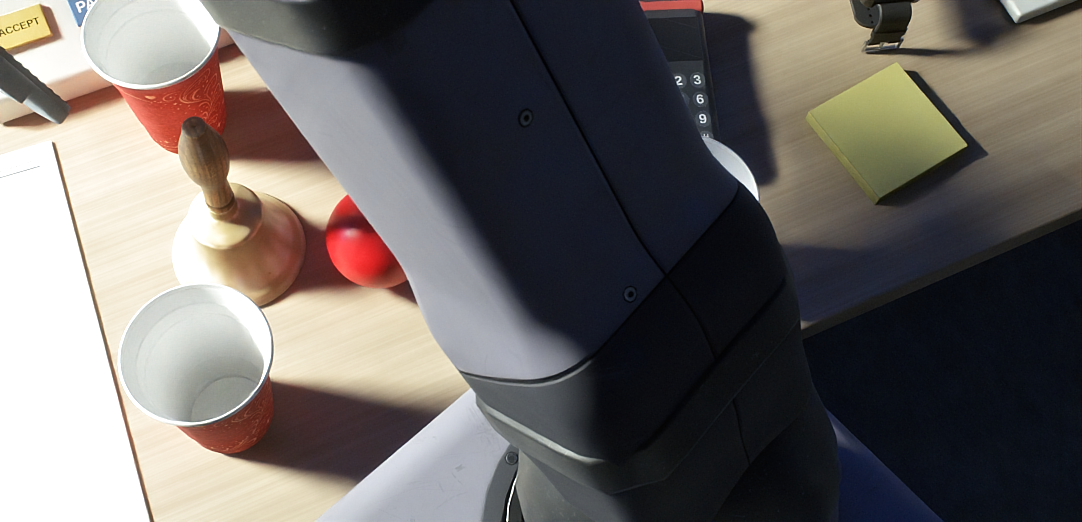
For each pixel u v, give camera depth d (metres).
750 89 0.895
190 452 0.775
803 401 0.402
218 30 0.767
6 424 0.775
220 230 0.771
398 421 0.788
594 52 0.304
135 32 0.809
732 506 0.394
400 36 0.269
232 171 0.852
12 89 0.667
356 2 0.260
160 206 0.840
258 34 0.289
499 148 0.293
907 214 0.861
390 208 0.323
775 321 0.362
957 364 1.621
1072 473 1.570
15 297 0.808
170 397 0.749
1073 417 1.599
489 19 0.282
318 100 0.301
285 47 0.290
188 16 0.804
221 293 0.706
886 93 0.886
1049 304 1.659
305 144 0.862
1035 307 1.657
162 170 0.850
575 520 0.406
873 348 1.624
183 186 0.846
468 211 0.297
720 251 0.342
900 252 0.849
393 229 0.334
